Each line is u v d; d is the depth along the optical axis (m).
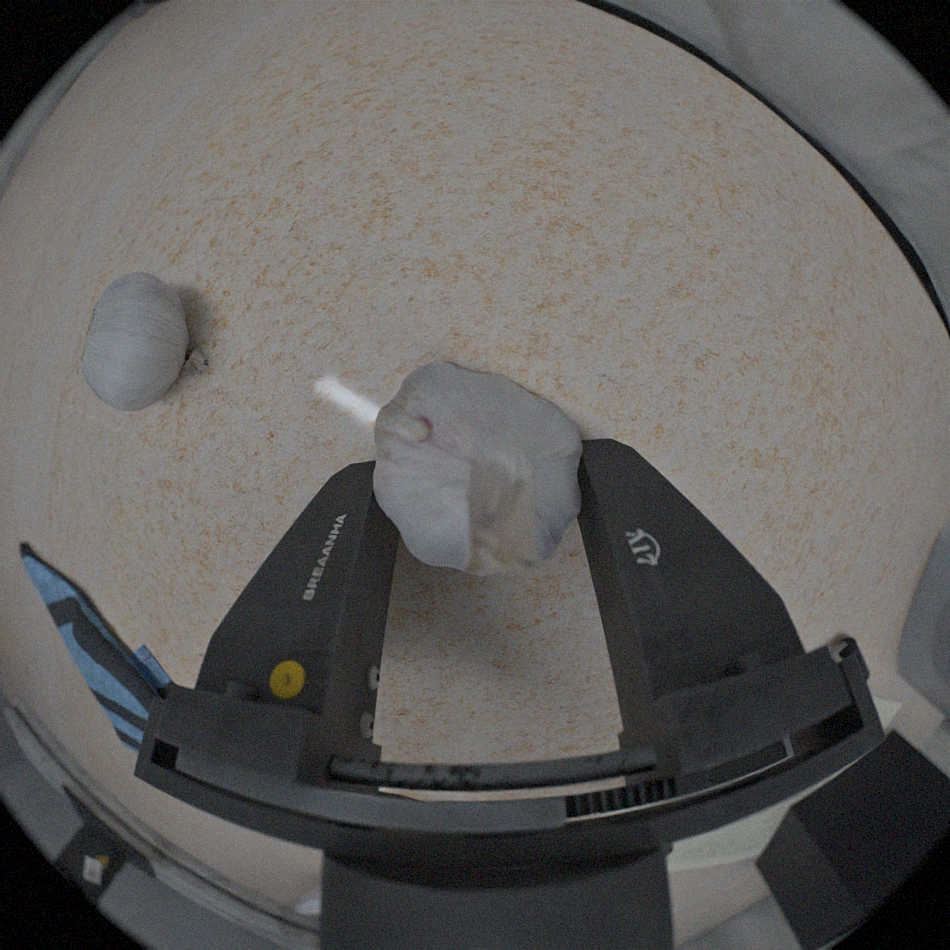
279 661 0.061
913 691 0.157
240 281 0.114
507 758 0.142
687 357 0.120
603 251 0.115
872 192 0.103
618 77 0.102
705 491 0.127
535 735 0.140
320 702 0.055
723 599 0.062
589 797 0.052
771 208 0.110
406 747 0.141
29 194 0.089
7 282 0.101
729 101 0.101
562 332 0.119
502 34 0.097
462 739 0.140
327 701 0.056
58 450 0.121
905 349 0.118
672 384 0.121
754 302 0.117
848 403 0.122
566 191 0.111
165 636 0.134
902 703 0.157
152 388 0.096
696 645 0.056
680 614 0.062
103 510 0.125
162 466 0.123
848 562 0.133
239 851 0.167
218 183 0.107
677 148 0.108
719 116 0.103
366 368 0.120
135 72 0.081
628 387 0.121
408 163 0.109
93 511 0.125
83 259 0.106
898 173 0.076
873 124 0.063
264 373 0.119
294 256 0.113
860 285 0.114
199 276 0.113
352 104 0.103
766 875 0.156
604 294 0.117
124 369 0.082
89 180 0.097
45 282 0.106
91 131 0.088
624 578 0.069
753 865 0.185
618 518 0.081
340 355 0.119
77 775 0.152
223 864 0.175
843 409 0.123
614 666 0.075
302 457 0.123
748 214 0.111
